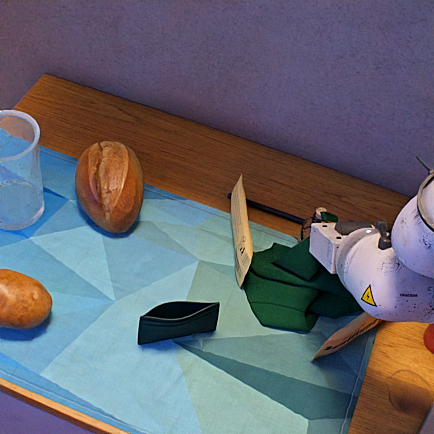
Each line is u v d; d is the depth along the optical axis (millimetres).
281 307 957
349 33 959
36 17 1139
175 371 889
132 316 934
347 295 968
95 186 978
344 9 934
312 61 1016
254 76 1075
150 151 1129
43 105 1172
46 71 1224
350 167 1137
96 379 869
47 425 894
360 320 897
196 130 1171
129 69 1154
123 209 983
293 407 874
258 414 863
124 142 1136
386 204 1114
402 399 895
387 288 675
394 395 899
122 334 915
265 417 861
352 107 1050
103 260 985
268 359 914
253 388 885
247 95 1107
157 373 885
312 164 1151
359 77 1006
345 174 1146
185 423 845
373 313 693
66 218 1025
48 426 895
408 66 961
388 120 1042
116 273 974
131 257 994
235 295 973
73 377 867
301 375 905
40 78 1216
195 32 1053
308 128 1111
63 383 860
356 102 1040
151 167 1108
